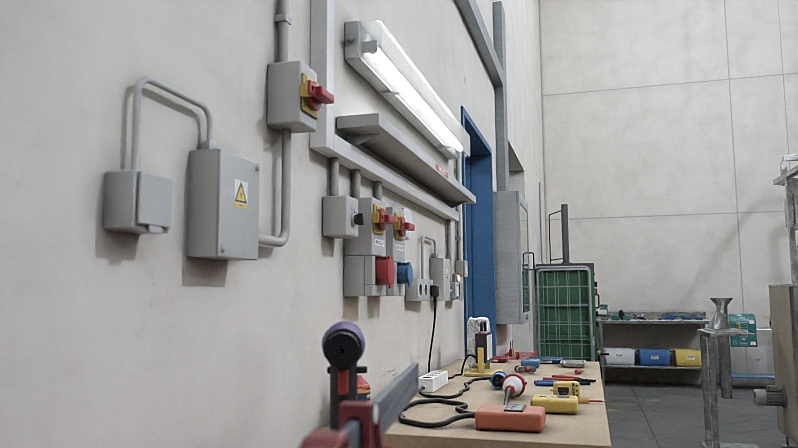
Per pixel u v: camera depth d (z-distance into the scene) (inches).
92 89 31.18
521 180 252.50
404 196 83.02
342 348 32.75
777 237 334.86
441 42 110.19
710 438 198.65
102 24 31.99
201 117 40.01
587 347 273.55
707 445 198.68
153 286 35.03
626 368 348.71
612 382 347.09
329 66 56.43
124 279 32.86
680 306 344.37
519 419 52.70
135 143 32.92
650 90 359.61
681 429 225.49
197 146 39.49
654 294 348.52
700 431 222.02
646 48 362.46
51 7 28.93
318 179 57.24
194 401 38.26
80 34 30.56
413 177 87.20
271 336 47.77
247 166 40.96
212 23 41.59
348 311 63.20
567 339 272.23
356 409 20.20
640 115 359.76
